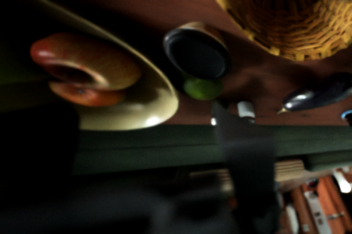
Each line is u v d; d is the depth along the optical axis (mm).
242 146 55
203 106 333
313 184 5136
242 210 74
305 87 320
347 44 194
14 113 58
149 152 375
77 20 162
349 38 189
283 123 482
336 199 4750
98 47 169
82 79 177
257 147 58
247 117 312
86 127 231
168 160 420
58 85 189
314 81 323
